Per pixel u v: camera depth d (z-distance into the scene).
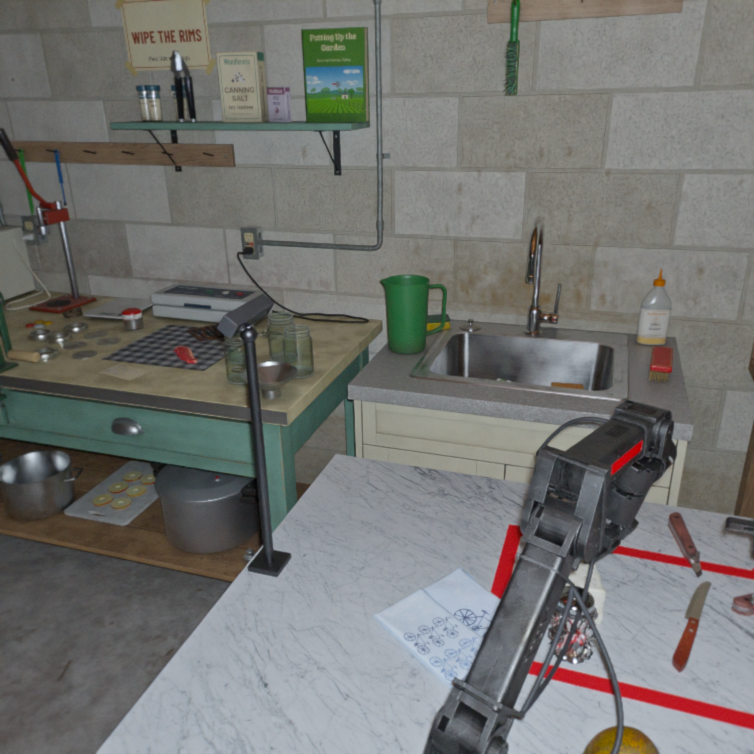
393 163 2.099
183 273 2.484
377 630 1.101
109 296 2.626
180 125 2.086
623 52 1.806
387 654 1.055
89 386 1.810
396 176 2.110
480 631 1.086
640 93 1.829
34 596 2.376
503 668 0.779
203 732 0.935
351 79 1.941
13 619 2.276
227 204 2.326
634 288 2.012
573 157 1.935
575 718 0.945
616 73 1.829
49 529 2.342
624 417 0.969
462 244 2.124
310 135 2.147
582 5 1.779
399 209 2.145
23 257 2.610
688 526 1.349
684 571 1.225
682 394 1.649
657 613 1.129
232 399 1.714
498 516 1.388
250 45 2.104
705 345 2.011
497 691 0.770
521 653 0.780
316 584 1.206
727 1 1.702
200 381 1.825
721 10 1.712
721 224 1.882
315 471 2.627
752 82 1.745
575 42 1.832
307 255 2.303
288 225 2.283
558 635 0.821
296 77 2.095
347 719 0.948
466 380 1.740
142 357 1.998
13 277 2.574
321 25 2.017
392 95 2.029
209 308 2.241
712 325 1.984
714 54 1.748
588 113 1.883
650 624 1.106
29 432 2.010
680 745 0.907
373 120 2.071
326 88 1.972
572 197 1.975
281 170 2.220
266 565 1.238
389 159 2.098
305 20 2.029
